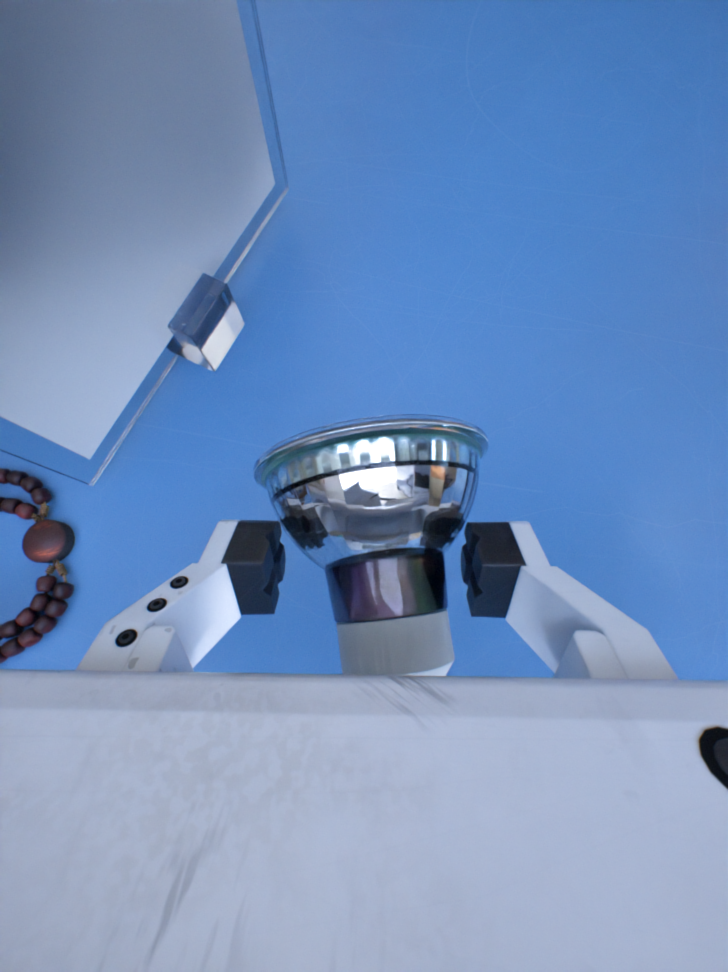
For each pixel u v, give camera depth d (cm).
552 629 8.5
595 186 22.2
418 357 19.8
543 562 8.9
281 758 5.0
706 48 24.6
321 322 20.2
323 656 16.7
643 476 18.5
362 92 23.7
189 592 8.3
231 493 18.2
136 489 18.2
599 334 20.1
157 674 6.1
